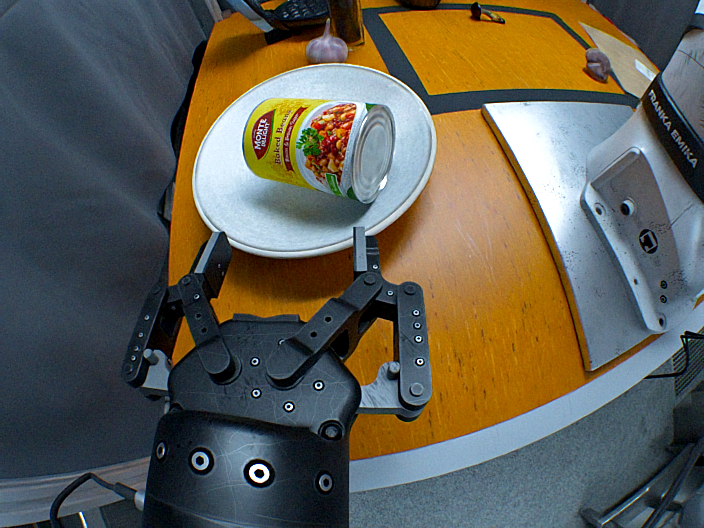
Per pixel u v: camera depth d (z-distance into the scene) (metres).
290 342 0.112
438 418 0.206
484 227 0.252
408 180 0.233
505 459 0.847
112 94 0.199
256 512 0.056
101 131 0.199
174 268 0.276
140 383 0.107
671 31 0.220
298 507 0.062
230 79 0.373
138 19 0.230
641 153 0.151
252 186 0.277
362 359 0.229
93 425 0.139
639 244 0.187
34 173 0.116
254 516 0.055
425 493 0.847
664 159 0.133
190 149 0.330
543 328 0.217
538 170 0.249
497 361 0.214
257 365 0.113
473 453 0.194
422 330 0.122
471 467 0.859
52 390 0.111
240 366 0.111
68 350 0.134
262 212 0.260
